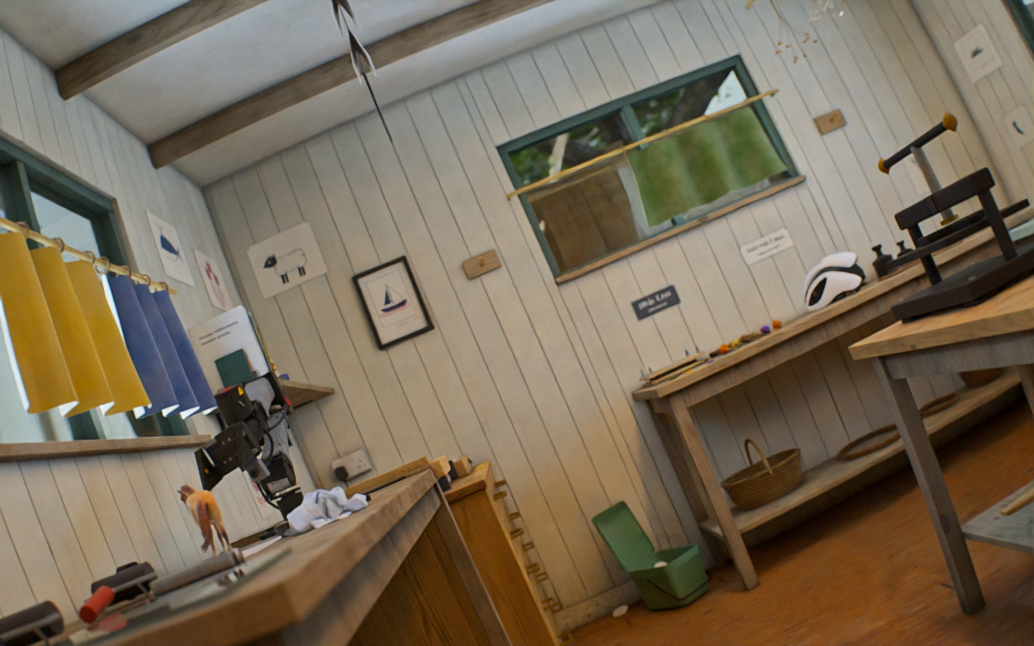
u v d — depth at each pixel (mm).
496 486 3288
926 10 3861
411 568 2560
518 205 3782
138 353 2046
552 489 3661
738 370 3174
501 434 3679
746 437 3706
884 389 2035
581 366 3723
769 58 3891
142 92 2692
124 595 1208
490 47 3664
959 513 2734
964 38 3665
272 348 3687
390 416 3673
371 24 3001
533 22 3584
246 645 679
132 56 2298
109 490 1720
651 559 3491
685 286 3766
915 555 2577
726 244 3791
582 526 3648
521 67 3848
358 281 3722
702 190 3779
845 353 3757
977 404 3228
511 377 3705
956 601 2075
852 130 3868
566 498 3659
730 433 3706
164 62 2582
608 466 3678
